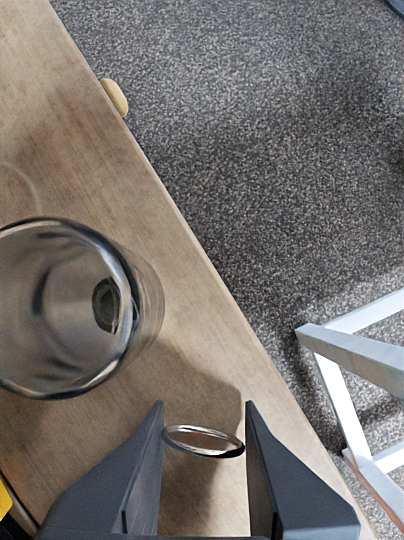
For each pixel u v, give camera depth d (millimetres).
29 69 197
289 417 187
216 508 186
